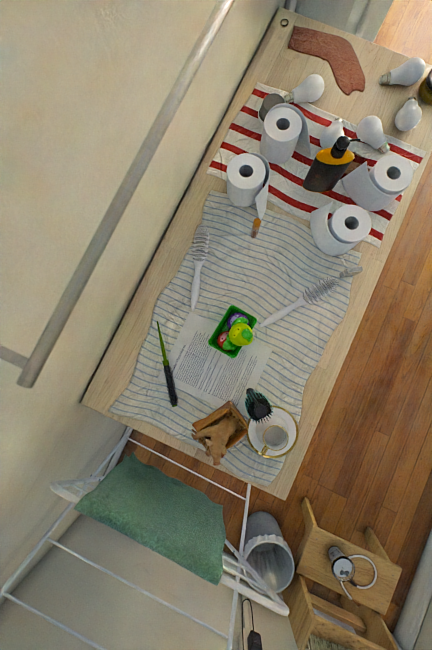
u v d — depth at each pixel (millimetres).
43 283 434
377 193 728
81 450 953
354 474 1540
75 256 478
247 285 784
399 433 1560
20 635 817
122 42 377
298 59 854
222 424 660
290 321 773
